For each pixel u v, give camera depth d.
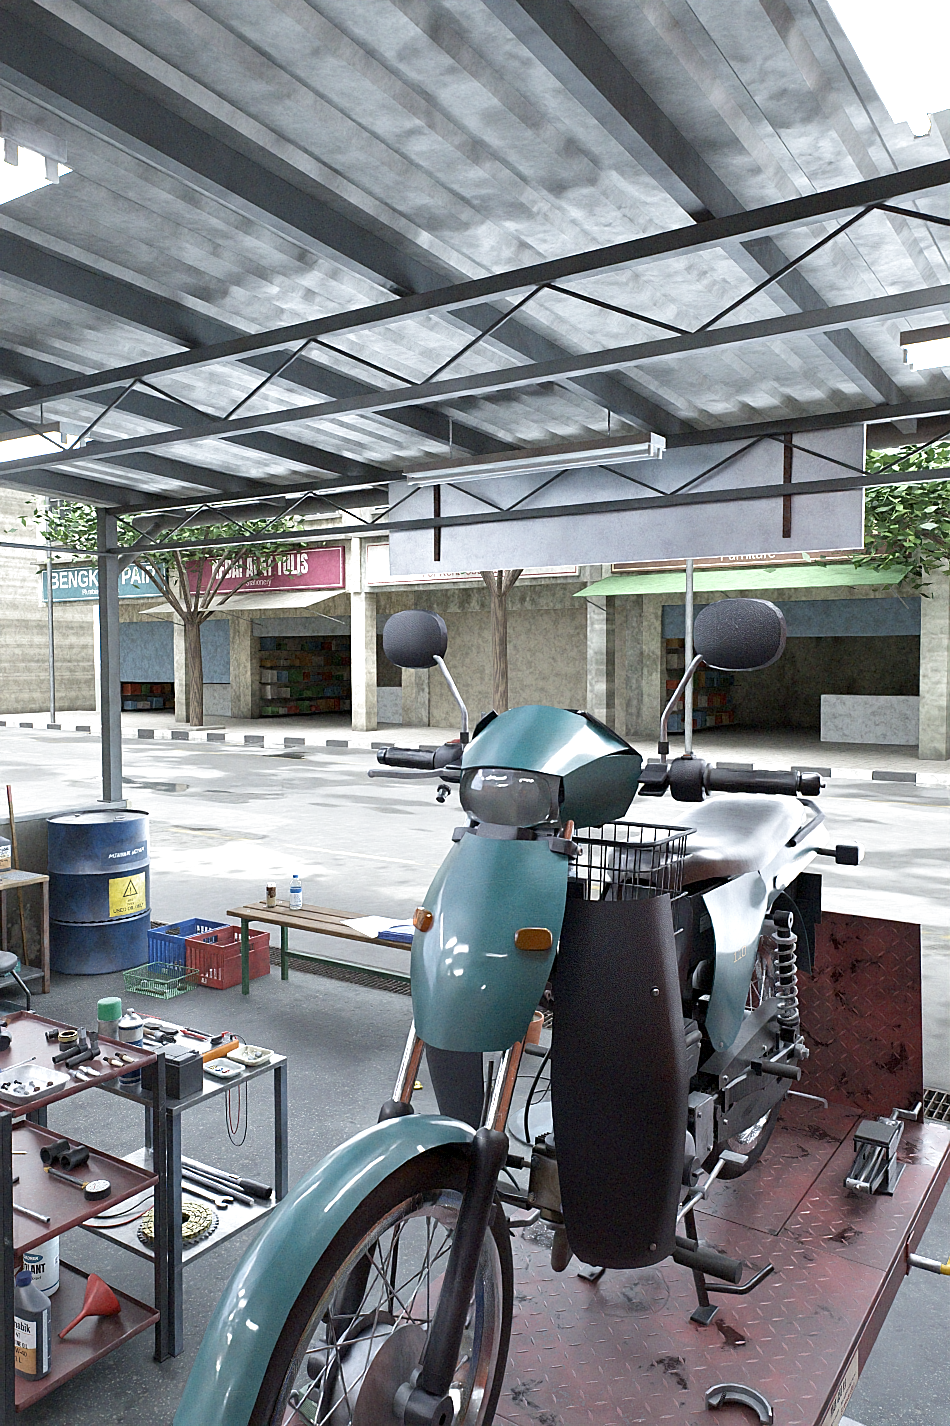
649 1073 1.422
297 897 5.718
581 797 1.426
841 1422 2.429
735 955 1.882
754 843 1.979
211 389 4.394
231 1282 1.089
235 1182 3.155
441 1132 1.285
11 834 6.155
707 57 2.119
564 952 1.464
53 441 4.070
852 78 2.133
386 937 5.114
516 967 1.339
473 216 2.803
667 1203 1.479
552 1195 1.580
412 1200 1.246
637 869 1.823
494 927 1.362
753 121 2.343
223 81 2.196
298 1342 1.091
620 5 1.927
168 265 3.154
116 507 6.654
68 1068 2.648
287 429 5.015
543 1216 1.584
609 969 1.444
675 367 3.954
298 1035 5.072
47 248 3.047
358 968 5.611
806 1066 2.706
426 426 4.619
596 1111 1.441
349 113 2.350
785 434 4.297
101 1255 3.234
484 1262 1.398
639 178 2.547
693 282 3.158
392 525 5.407
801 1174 2.309
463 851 1.459
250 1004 5.526
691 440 4.473
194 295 3.366
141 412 4.469
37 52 2.049
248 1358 1.032
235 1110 4.243
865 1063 2.617
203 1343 1.067
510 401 4.448
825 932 2.618
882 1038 2.582
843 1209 2.164
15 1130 3.021
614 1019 1.434
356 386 4.226
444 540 5.304
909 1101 2.571
